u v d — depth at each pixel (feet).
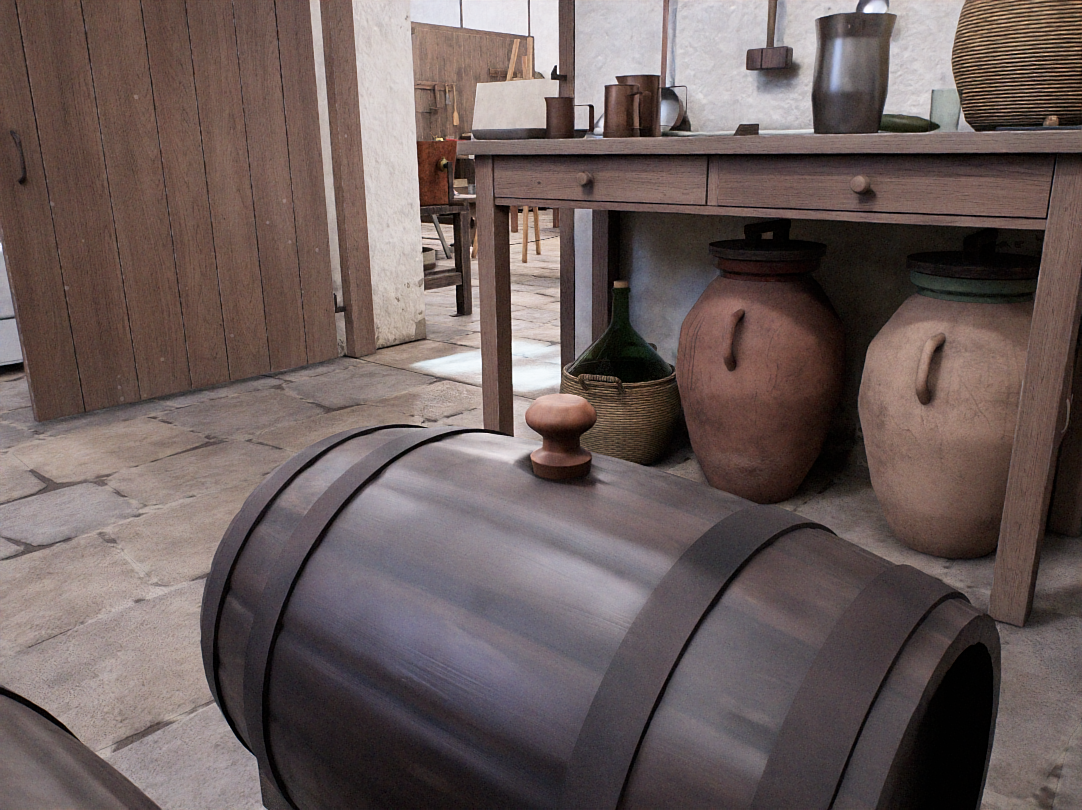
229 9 9.745
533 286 17.738
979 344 5.402
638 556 1.577
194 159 9.769
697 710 1.354
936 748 1.915
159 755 4.149
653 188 6.092
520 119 21.040
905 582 1.523
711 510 1.705
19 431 8.974
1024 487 4.941
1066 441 6.172
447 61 34.326
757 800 1.256
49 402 9.125
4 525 6.724
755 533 1.606
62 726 1.561
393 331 12.579
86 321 9.246
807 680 1.329
